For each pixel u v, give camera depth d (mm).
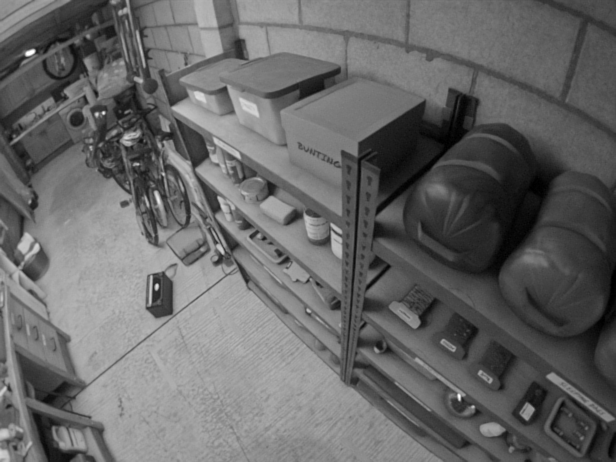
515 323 463
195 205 2140
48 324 1826
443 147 819
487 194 424
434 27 620
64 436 1180
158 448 1554
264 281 1842
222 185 1322
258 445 1613
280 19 976
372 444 1588
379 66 831
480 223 425
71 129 4492
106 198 3368
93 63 4228
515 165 489
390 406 1525
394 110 658
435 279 541
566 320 356
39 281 2520
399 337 827
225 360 2014
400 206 670
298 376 1925
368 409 1745
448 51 640
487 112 669
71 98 4201
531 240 413
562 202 433
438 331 826
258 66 855
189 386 1878
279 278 1407
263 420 1727
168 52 1951
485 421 903
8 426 777
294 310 1703
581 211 394
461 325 804
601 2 275
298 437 1647
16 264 2361
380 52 793
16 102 3369
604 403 321
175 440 1607
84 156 4277
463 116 726
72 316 2240
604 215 380
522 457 770
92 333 2134
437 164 554
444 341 786
